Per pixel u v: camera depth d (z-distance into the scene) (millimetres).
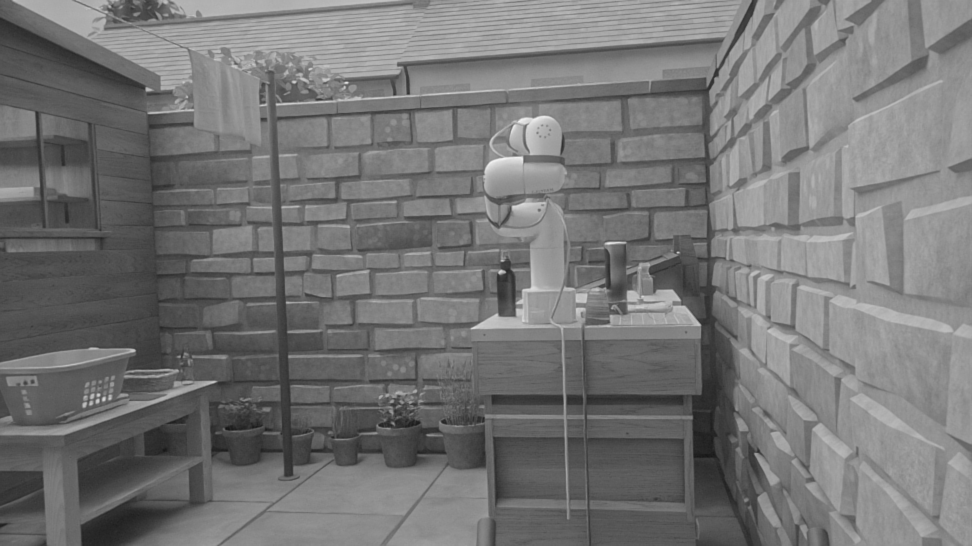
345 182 4118
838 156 1516
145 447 4146
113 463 3350
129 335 4036
